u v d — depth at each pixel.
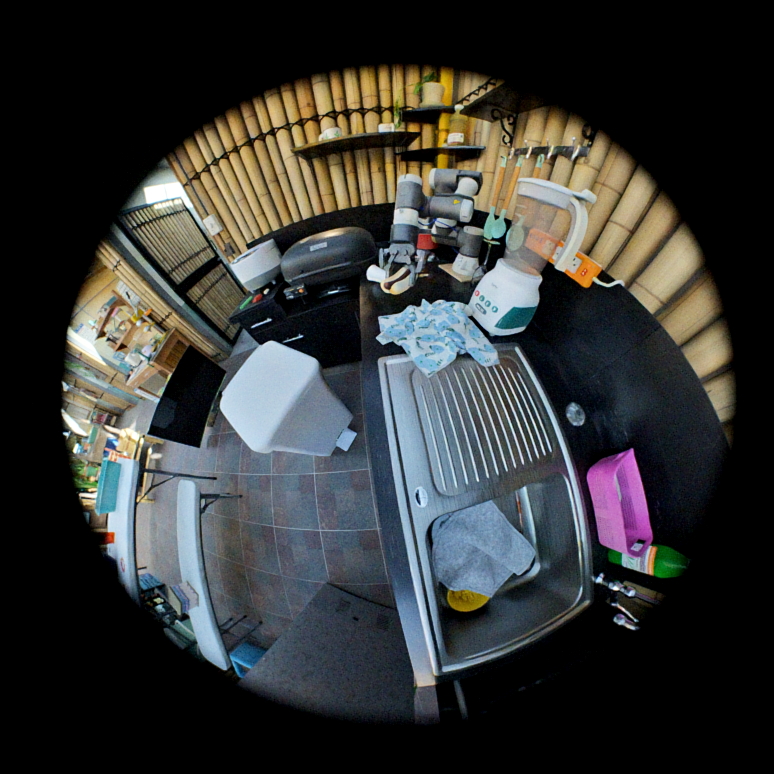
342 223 0.749
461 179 0.247
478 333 0.436
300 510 0.859
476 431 0.321
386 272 0.397
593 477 0.214
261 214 0.529
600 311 0.223
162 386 1.139
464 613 0.211
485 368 0.392
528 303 0.321
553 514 0.270
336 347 1.129
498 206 0.394
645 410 0.149
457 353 0.408
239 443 1.065
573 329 0.321
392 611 0.522
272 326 0.818
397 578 0.198
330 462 1.009
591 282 0.212
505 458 0.292
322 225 0.726
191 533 0.374
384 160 0.437
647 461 0.133
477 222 0.527
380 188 0.591
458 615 0.209
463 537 0.319
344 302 0.794
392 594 0.607
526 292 0.300
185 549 0.314
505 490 0.263
